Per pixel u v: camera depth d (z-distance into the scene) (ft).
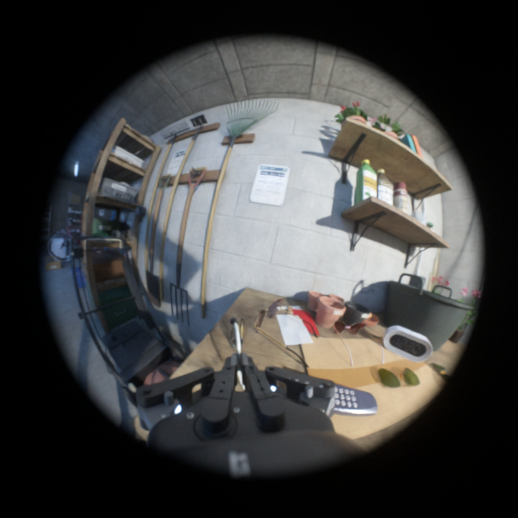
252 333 0.804
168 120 1.682
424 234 0.702
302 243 1.586
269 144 1.510
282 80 0.843
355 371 0.434
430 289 1.001
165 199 1.992
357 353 0.592
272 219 1.638
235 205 1.720
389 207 0.745
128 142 1.221
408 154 0.534
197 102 1.336
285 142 1.455
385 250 1.323
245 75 0.772
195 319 2.114
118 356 0.824
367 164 0.938
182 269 2.032
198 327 2.130
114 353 0.813
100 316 1.193
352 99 0.783
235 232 1.758
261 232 1.685
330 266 1.540
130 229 2.422
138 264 2.413
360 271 1.452
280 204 1.574
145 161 2.128
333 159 1.344
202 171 1.691
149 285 2.083
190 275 1.998
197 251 1.920
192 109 1.525
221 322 0.848
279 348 0.687
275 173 1.537
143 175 1.899
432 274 1.040
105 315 1.408
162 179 1.900
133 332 1.493
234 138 1.415
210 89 1.034
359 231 1.404
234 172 1.666
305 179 1.480
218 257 1.846
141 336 1.518
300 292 1.652
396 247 1.264
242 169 1.636
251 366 0.235
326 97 0.985
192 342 2.240
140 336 1.503
